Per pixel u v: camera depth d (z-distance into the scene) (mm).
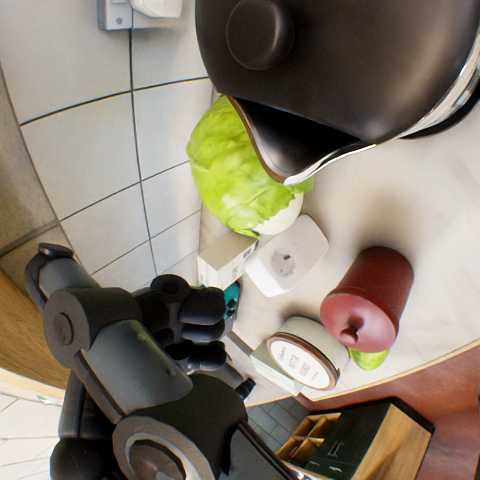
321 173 338
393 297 255
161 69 297
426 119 76
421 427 1520
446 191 228
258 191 253
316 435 2506
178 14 208
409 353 365
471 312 256
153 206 467
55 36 173
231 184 251
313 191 363
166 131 378
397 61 55
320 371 459
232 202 259
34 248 312
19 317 246
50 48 178
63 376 265
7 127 197
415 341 346
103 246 421
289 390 639
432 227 258
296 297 519
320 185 349
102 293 53
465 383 1169
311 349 450
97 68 232
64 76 209
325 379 461
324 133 146
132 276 549
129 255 497
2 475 543
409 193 262
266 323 672
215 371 1171
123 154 342
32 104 200
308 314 518
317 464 1707
